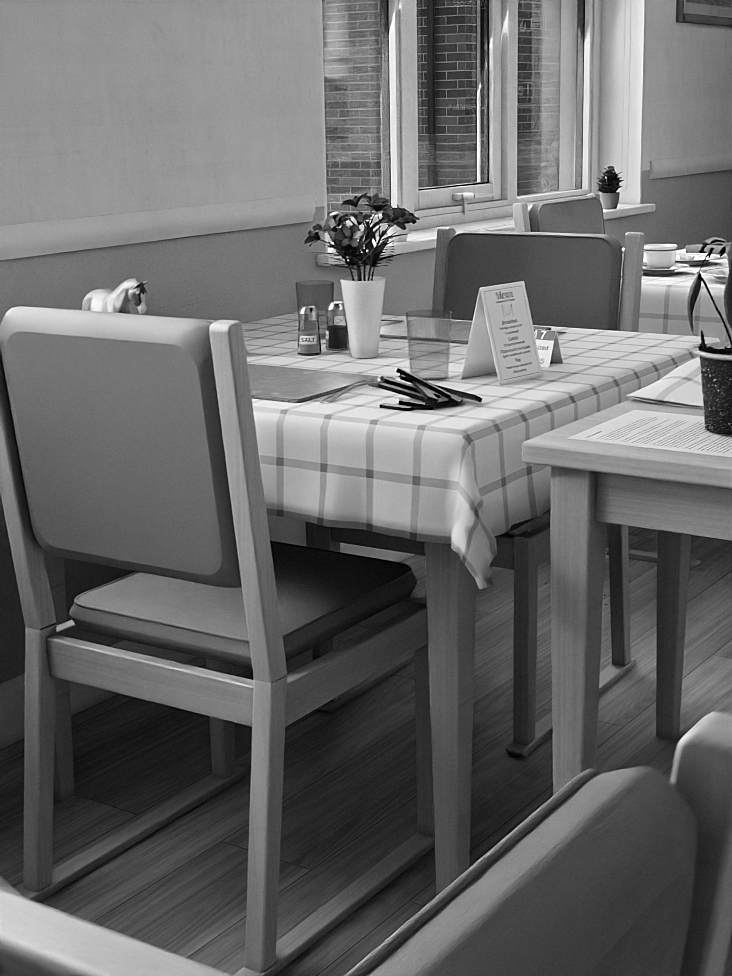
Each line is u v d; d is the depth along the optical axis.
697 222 5.392
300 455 2.099
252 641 1.984
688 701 2.993
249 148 3.254
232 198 3.227
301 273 3.465
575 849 0.535
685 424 1.987
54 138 2.781
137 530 2.035
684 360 2.526
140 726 2.927
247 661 2.060
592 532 1.920
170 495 1.979
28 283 2.772
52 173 2.788
